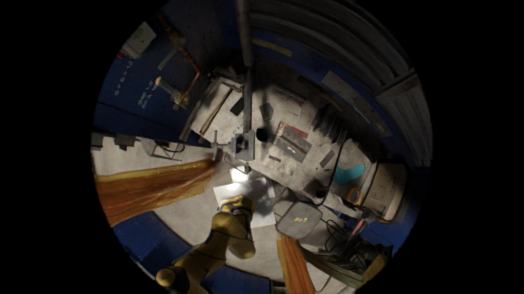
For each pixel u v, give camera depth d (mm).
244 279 1115
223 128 568
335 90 404
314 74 401
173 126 474
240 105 566
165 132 430
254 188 736
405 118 225
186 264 179
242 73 401
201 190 1435
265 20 250
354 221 678
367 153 530
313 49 291
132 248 391
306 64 373
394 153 386
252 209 663
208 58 424
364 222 463
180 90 399
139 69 157
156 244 828
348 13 93
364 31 110
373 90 266
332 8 106
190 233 1380
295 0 131
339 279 373
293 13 184
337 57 266
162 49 189
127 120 198
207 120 546
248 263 1346
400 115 223
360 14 79
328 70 335
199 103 565
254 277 1234
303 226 825
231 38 384
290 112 569
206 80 523
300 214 833
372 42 121
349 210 538
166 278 72
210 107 575
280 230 820
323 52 285
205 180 1444
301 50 317
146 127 303
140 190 1412
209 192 1434
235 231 360
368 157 539
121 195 1377
